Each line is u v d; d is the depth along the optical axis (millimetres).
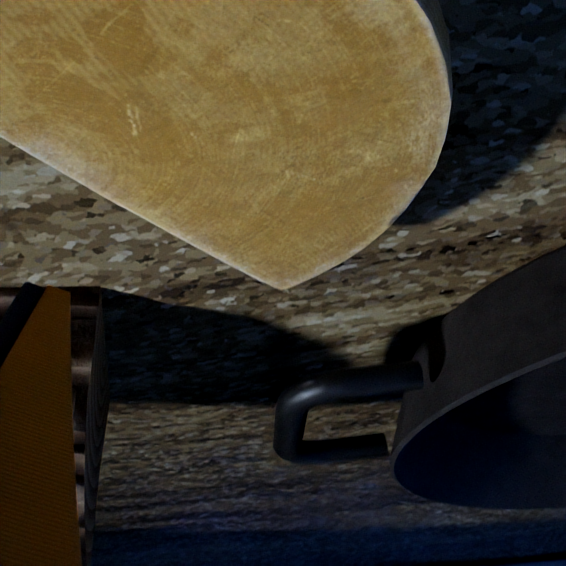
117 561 609
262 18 109
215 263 217
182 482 407
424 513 530
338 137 136
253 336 259
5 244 197
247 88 121
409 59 121
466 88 164
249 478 410
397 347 278
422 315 257
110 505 441
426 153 144
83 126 122
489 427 355
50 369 59
